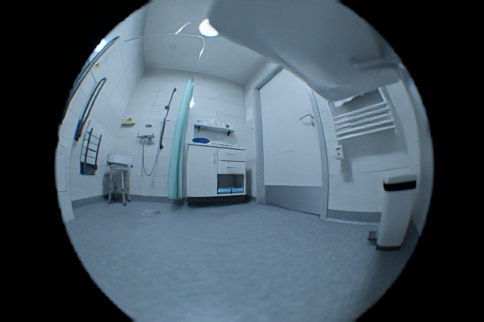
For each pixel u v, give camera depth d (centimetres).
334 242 44.7
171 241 52.5
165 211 108.6
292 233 69.2
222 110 208.1
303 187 118.4
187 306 13.3
